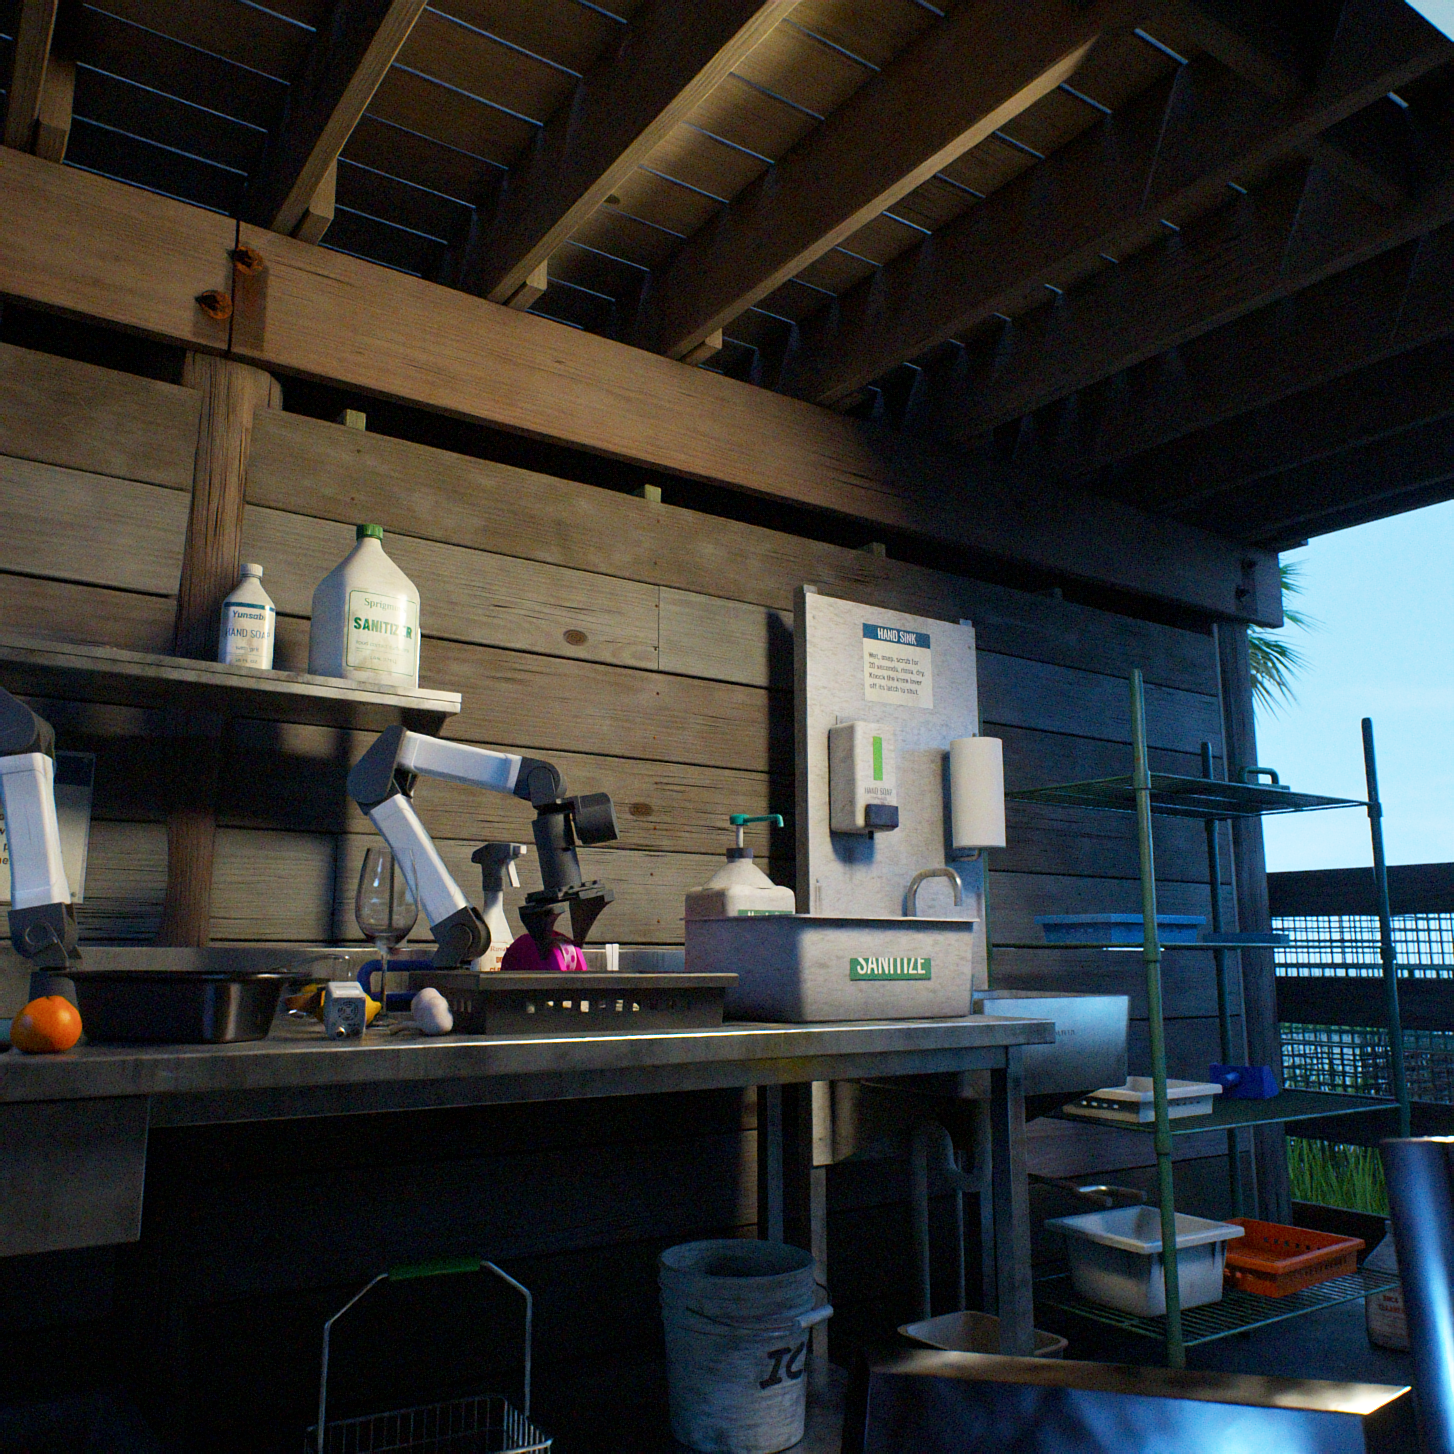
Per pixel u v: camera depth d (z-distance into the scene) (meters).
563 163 2.045
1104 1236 2.440
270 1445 1.727
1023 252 2.232
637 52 1.850
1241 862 3.486
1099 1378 1.082
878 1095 2.246
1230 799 2.808
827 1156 2.328
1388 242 2.083
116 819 1.854
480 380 2.269
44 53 1.668
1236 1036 3.346
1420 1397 0.574
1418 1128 3.232
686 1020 1.533
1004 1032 1.736
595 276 2.628
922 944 1.789
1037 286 2.237
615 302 2.722
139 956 1.748
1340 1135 3.401
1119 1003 2.253
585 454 2.696
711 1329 1.717
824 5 1.855
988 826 2.518
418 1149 2.040
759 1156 2.263
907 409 3.068
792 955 1.667
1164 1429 1.021
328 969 1.895
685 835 2.426
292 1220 1.913
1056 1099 2.385
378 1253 1.979
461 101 2.080
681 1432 1.738
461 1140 2.083
